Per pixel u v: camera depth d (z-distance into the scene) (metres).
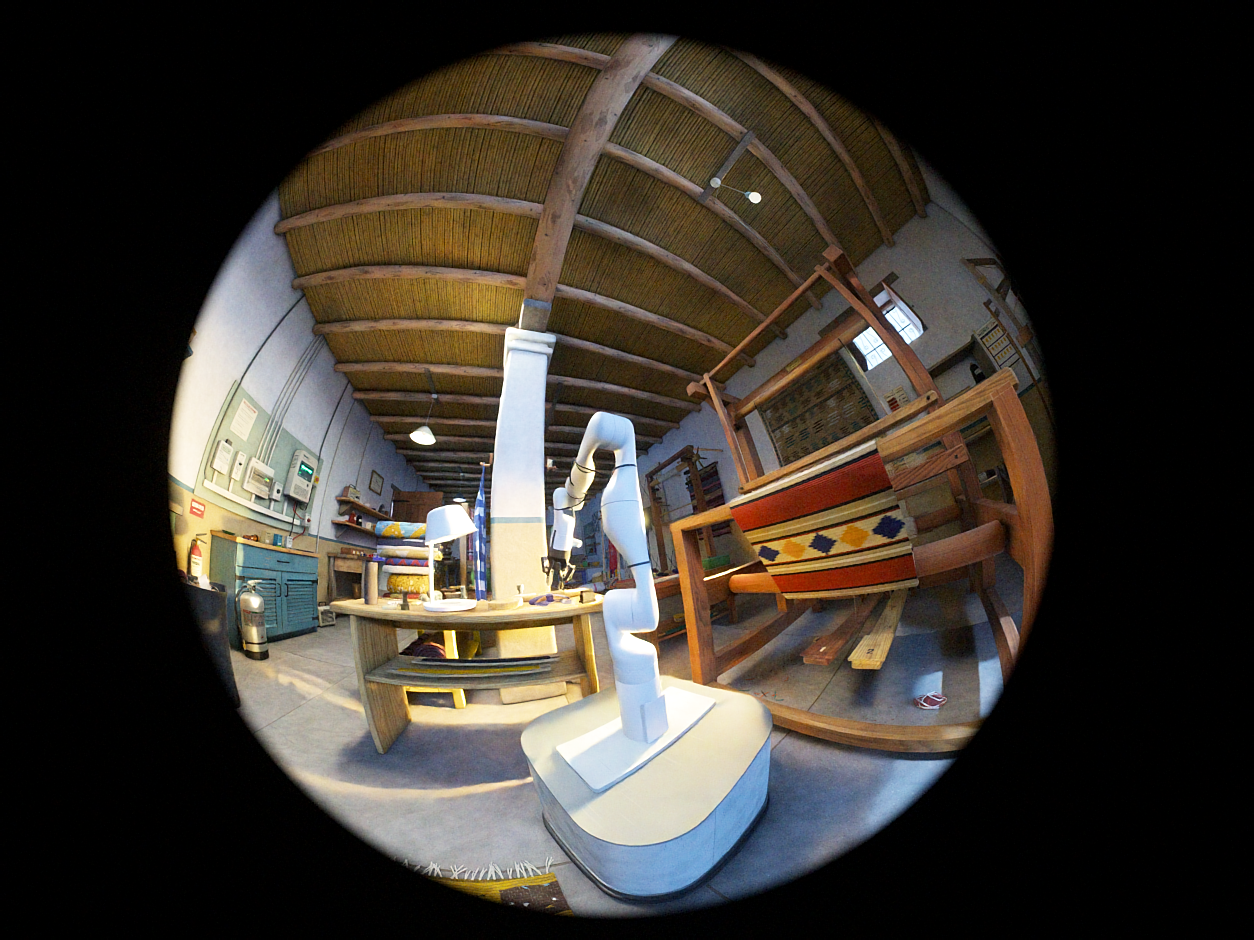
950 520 0.486
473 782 0.290
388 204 0.570
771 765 0.292
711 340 2.327
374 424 2.653
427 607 0.560
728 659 0.814
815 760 0.238
